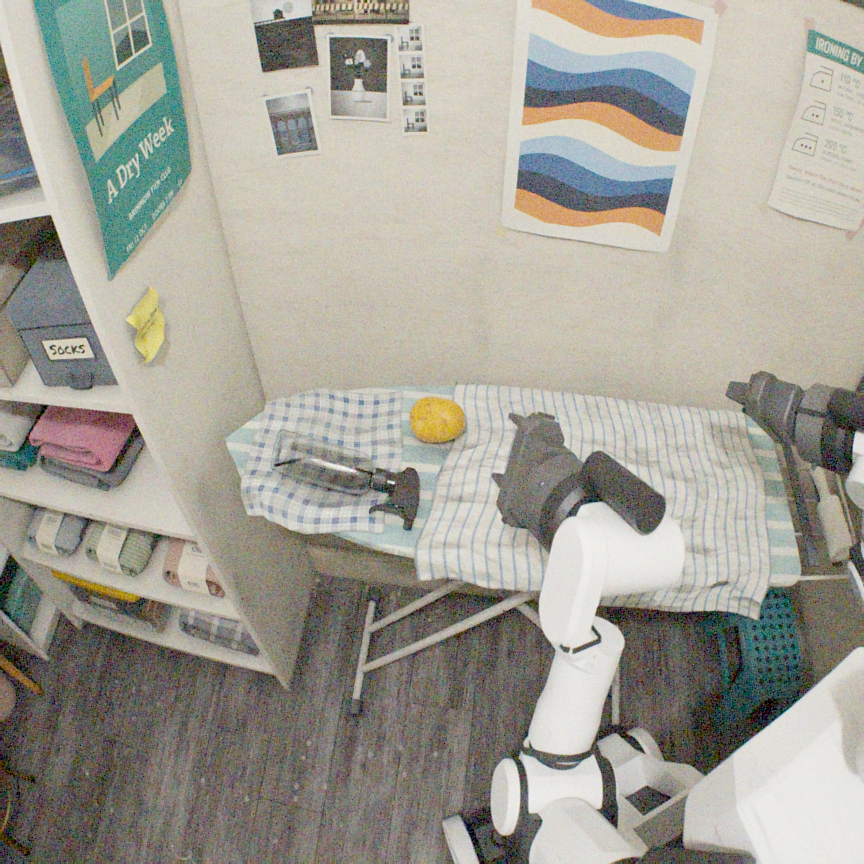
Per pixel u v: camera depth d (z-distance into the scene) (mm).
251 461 1036
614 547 485
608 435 1057
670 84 734
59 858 1236
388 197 953
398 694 1630
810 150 739
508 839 536
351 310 1134
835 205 790
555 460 606
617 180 865
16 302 736
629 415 1082
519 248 989
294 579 1645
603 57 729
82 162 575
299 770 1489
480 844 1189
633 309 1037
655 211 887
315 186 952
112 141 641
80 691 1582
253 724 1566
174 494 957
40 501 1119
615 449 1038
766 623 1452
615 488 506
